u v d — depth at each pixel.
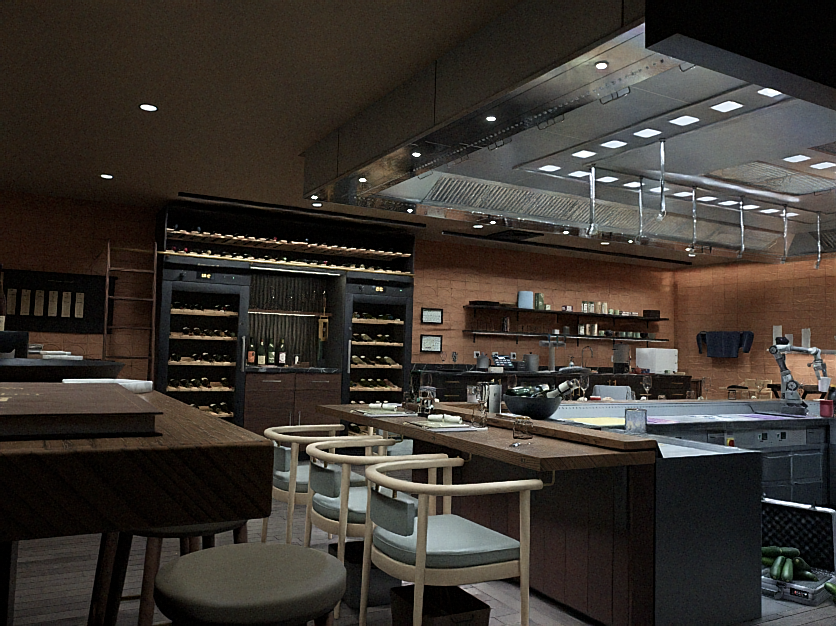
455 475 3.896
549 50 2.453
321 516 3.100
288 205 6.559
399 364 7.670
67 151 4.908
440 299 8.421
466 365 8.543
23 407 0.405
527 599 2.501
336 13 2.757
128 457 0.364
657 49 2.063
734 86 2.937
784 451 4.899
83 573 3.395
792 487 4.911
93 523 0.354
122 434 0.394
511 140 3.527
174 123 4.206
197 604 1.109
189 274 6.430
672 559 2.841
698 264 9.798
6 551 0.362
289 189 5.886
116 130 4.382
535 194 4.930
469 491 2.400
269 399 6.750
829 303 8.346
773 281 9.002
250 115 4.016
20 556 3.628
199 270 6.475
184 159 5.026
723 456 3.017
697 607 2.900
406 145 3.378
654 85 2.953
